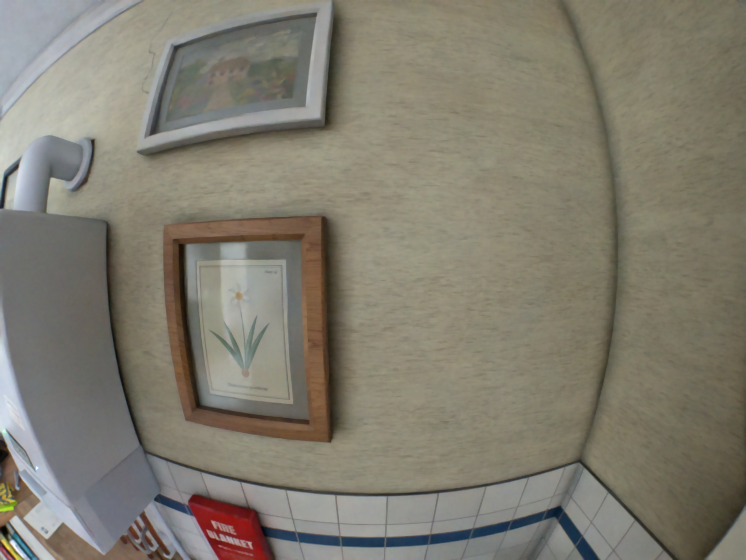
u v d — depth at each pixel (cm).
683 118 22.5
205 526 43.9
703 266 23.7
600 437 43.7
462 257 45.4
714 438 15.3
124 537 44.4
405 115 44.0
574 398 47.2
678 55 17.7
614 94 37.9
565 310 46.1
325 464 47.6
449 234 45.2
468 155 44.5
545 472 47.6
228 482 47.3
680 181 26.9
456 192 44.8
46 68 39.1
